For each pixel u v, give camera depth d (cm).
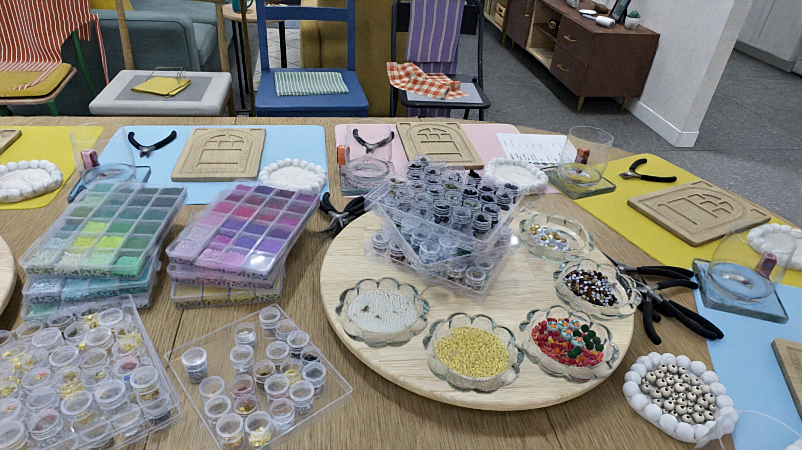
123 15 206.4
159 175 88.3
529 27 388.8
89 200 70.6
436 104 203.0
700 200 91.8
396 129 110.0
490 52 427.8
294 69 225.8
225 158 93.3
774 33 441.6
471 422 52.7
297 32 437.5
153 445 48.5
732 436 53.3
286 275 69.5
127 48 211.1
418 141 103.6
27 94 181.4
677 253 79.3
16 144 94.0
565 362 54.2
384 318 57.9
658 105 309.8
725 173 271.7
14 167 84.9
